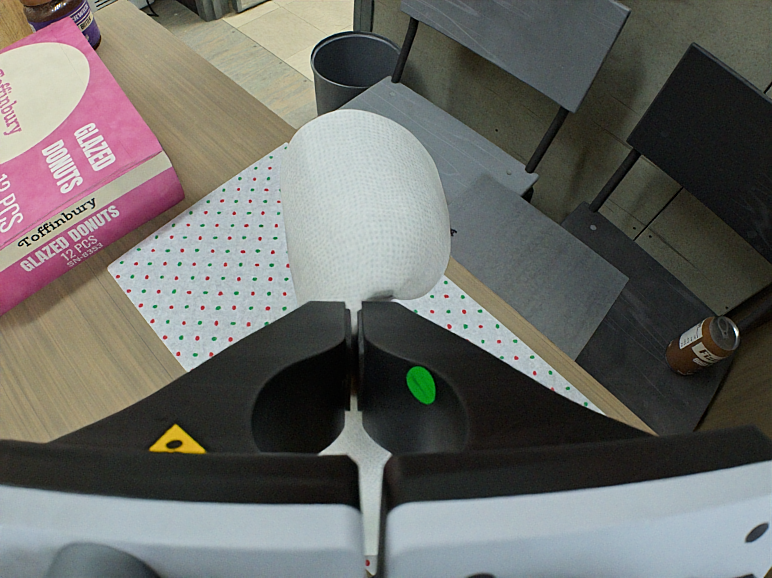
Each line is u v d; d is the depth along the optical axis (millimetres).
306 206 128
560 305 751
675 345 690
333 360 83
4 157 363
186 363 361
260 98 1547
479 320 397
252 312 385
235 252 410
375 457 123
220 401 63
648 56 706
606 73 786
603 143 890
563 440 57
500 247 793
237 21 1752
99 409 341
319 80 1033
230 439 55
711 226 818
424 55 1084
